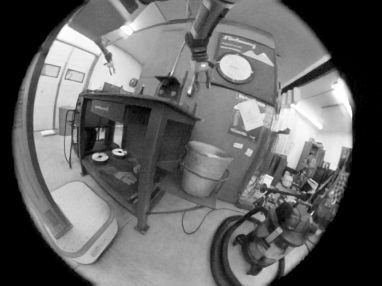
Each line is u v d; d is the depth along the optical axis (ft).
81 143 2.048
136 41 5.207
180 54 3.209
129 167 2.957
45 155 1.420
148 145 1.129
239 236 1.403
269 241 0.664
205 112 3.255
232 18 1.946
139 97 0.951
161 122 1.075
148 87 3.788
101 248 0.556
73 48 1.997
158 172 3.288
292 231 0.465
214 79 2.981
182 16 2.617
